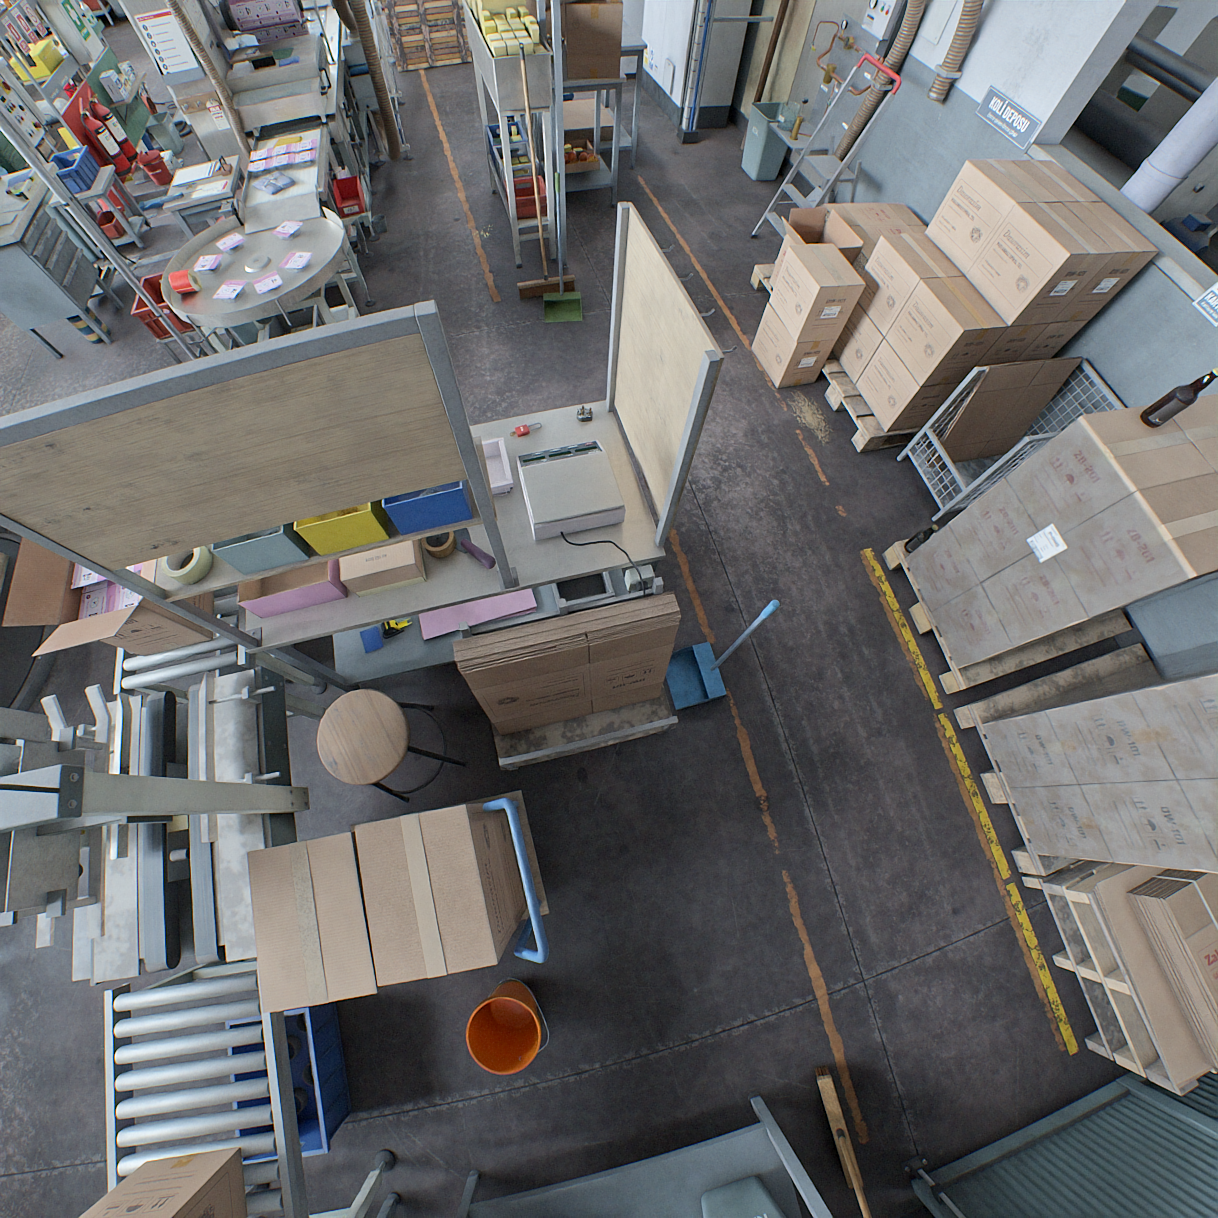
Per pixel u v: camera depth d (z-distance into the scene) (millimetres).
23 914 951
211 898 1349
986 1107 1572
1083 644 2136
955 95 2300
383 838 1177
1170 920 1398
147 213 3860
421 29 4656
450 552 1539
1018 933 1804
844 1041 1685
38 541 774
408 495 1156
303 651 2288
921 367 2217
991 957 1775
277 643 1446
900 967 1778
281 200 2347
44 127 4540
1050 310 1891
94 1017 1685
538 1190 1387
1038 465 1507
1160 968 1445
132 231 3477
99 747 1145
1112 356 2002
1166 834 1288
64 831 959
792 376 2815
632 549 1555
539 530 1504
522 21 2231
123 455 676
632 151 3769
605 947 1838
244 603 1363
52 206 3120
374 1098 1621
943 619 2125
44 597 1309
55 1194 1448
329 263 2103
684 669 2256
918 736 2129
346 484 897
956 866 1916
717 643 2301
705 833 1999
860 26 2672
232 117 2475
